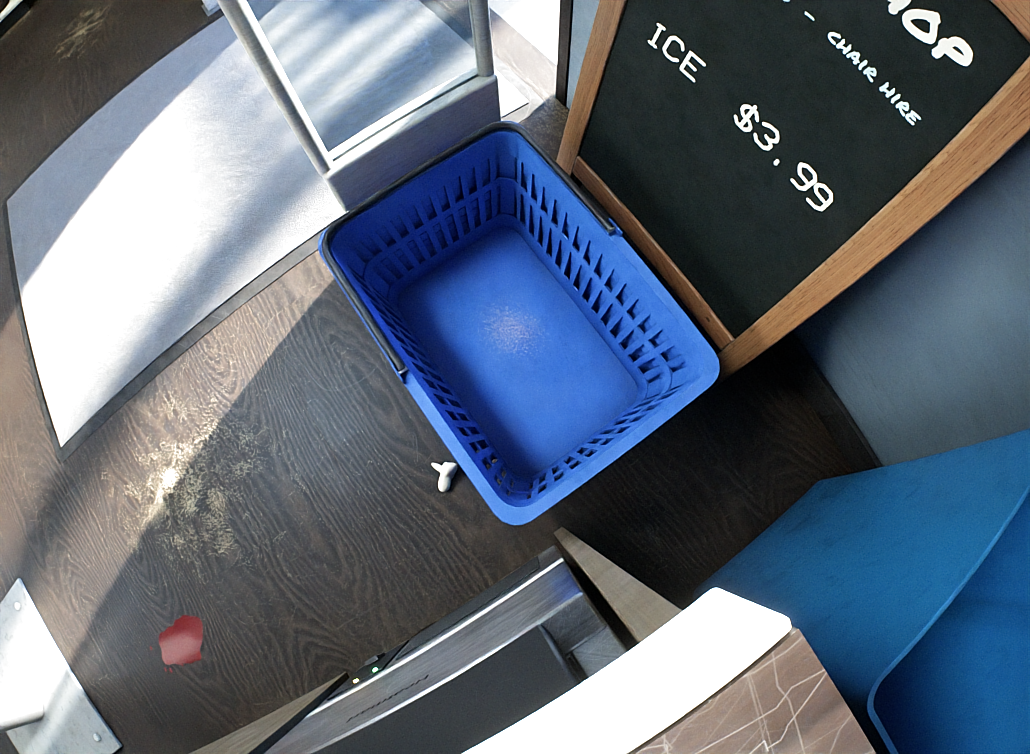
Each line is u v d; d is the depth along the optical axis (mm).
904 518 528
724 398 989
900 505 565
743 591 735
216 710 898
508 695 350
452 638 576
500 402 905
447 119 831
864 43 376
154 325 1061
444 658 480
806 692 79
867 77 397
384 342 695
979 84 296
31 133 1246
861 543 570
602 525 954
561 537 777
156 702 900
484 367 918
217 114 1170
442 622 768
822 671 80
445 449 992
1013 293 427
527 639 382
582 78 760
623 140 783
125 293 1082
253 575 956
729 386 993
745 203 651
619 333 860
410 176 744
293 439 1006
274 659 921
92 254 1111
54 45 1347
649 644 115
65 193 1162
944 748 444
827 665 404
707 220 733
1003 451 433
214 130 1160
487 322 933
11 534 984
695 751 78
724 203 684
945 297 538
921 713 544
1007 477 389
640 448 978
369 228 779
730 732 78
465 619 669
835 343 818
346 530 969
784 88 493
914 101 368
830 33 400
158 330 1058
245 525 976
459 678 379
